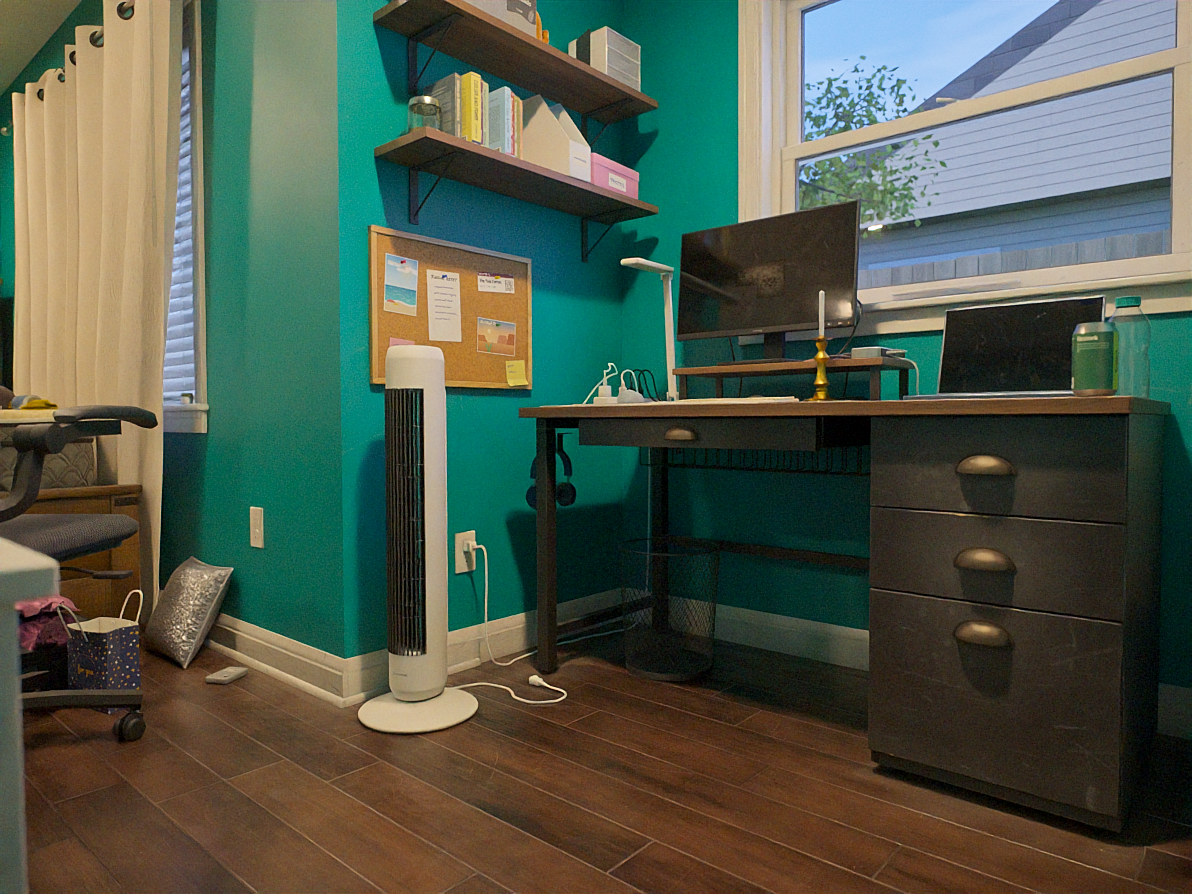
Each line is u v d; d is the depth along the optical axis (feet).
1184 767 5.063
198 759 5.250
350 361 6.294
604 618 7.579
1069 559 4.215
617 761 5.209
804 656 7.470
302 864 4.000
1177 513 5.558
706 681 6.800
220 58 7.552
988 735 4.508
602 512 8.715
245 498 7.416
